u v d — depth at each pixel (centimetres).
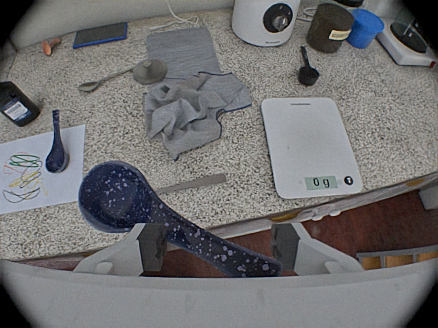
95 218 13.2
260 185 39.5
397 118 46.6
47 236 34.8
